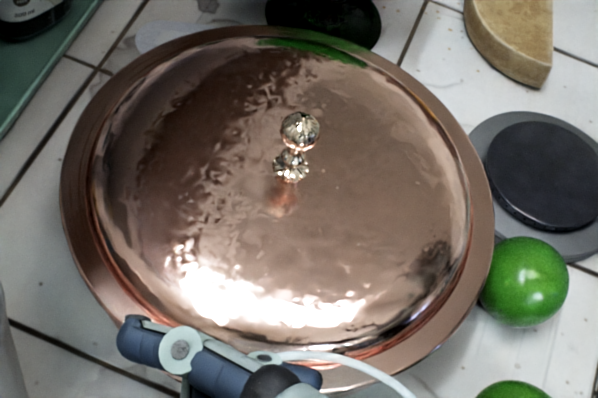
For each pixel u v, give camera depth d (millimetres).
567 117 691
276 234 471
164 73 522
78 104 621
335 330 450
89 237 472
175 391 519
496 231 606
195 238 462
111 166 482
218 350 249
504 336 576
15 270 545
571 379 567
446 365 558
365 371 336
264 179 489
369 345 456
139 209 467
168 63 529
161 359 253
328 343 448
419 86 571
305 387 239
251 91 522
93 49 650
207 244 461
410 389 545
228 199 478
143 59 545
